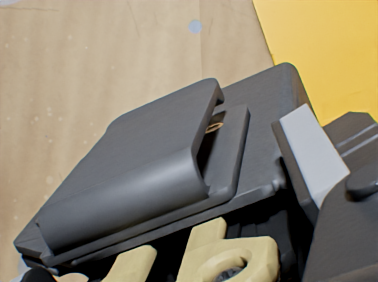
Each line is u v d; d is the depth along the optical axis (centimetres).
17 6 30.1
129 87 30.1
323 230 6.2
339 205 6.4
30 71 30.1
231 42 30.1
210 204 10.5
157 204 10.5
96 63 30.1
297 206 13.1
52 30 30.1
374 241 5.5
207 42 30.1
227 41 30.1
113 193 10.7
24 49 30.1
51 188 30.2
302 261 10.9
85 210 10.8
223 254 9.3
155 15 30.1
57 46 30.1
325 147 8.2
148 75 30.1
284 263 9.4
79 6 30.1
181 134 11.6
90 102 30.1
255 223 11.1
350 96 30.0
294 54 29.9
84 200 10.9
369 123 9.1
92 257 11.3
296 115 10.0
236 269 9.0
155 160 10.7
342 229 6.0
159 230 10.9
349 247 5.7
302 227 12.1
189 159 10.3
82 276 30.2
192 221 10.7
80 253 11.2
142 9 30.1
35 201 30.2
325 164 7.8
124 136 13.8
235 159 11.5
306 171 7.9
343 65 30.0
